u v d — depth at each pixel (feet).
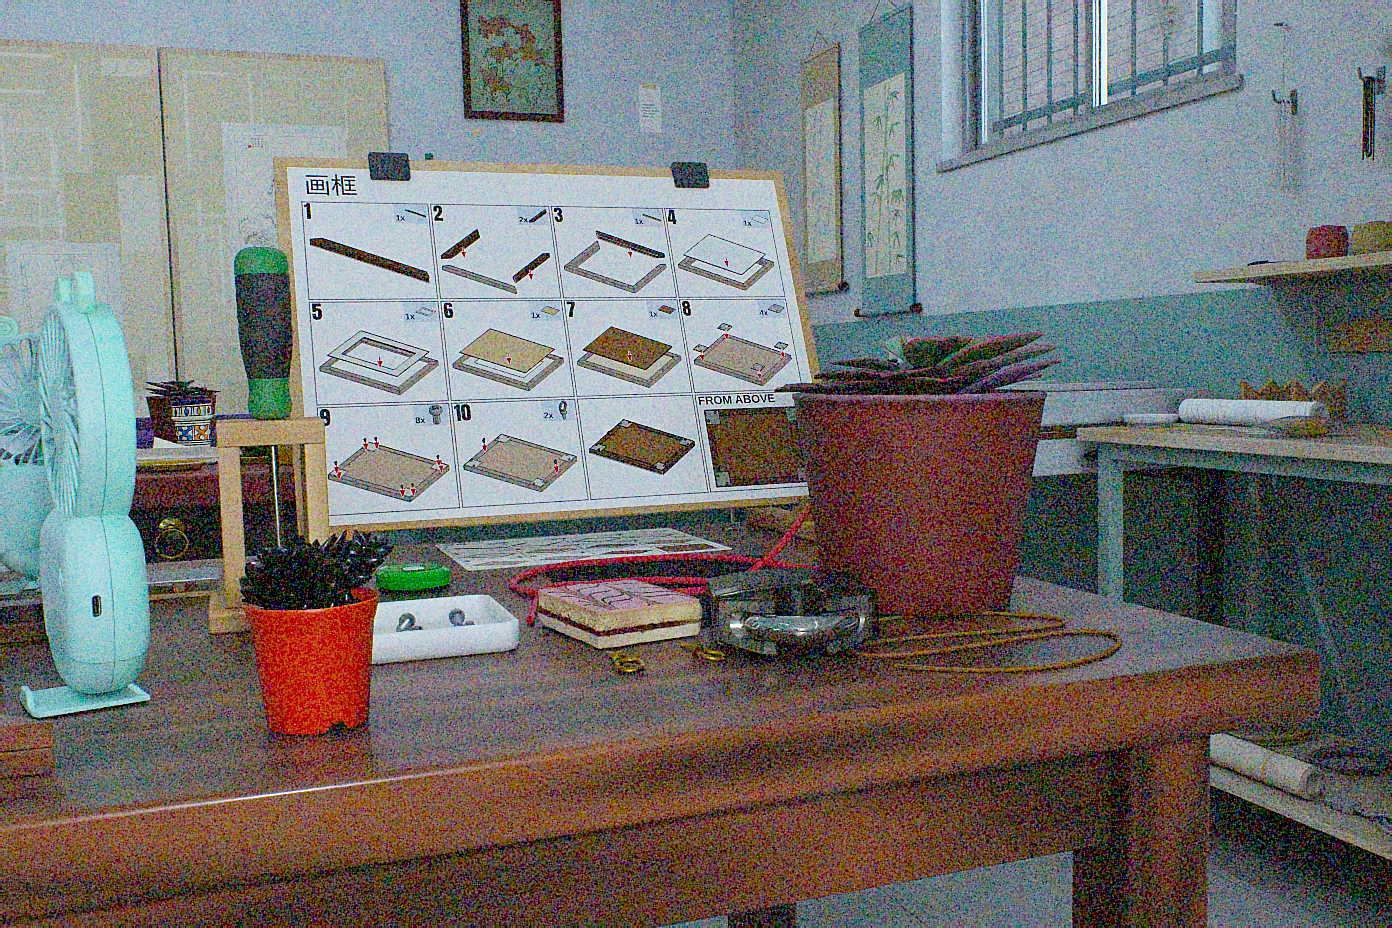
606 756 1.619
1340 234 7.905
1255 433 7.266
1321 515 8.413
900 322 13.549
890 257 13.572
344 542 1.741
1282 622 8.779
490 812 1.572
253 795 1.475
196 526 7.286
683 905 1.833
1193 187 9.368
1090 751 1.883
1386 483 6.212
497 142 16.447
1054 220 10.958
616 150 16.999
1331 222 8.214
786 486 3.445
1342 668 8.315
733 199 3.680
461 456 3.184
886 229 13.621
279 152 15.362
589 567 3.032
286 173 3.273
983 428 2.266
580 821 1.614
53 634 1.886
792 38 15.691
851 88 14.313
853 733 1.740
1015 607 2.435
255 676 2.028
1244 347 8.976
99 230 14.752
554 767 1.596
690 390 3.444
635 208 3.567
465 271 3.344
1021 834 2.028
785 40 15.885
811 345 3.611
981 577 2.341
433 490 3.135
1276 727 8.409
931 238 12.875
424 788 1.542
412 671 2.037
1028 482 2.395
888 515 2.310
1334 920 7.009
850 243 14.538
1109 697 1.885
